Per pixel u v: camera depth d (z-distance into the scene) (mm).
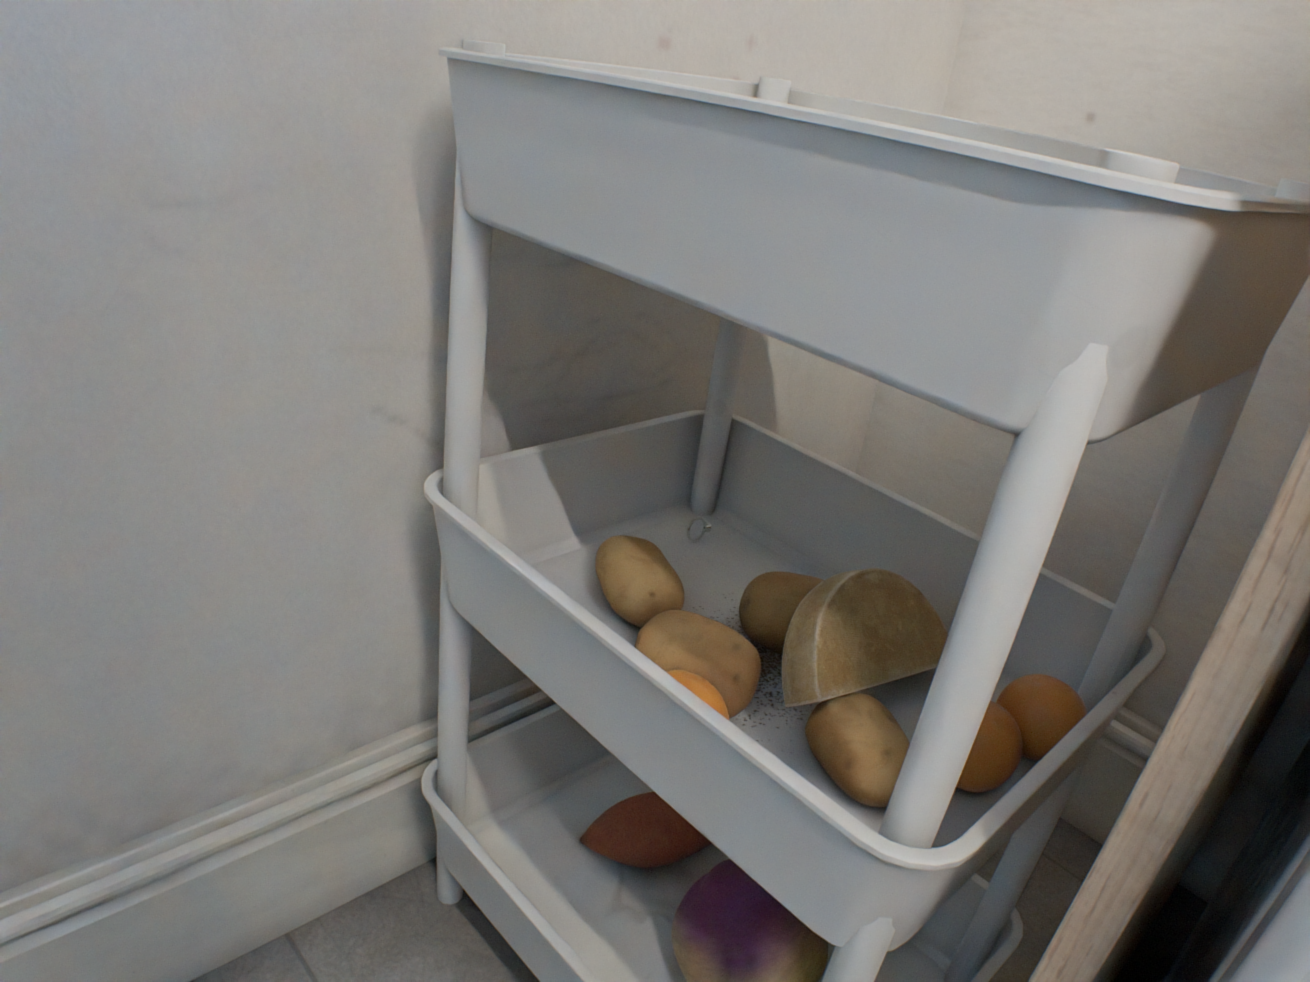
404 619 654
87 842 543
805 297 322
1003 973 727
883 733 462
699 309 733
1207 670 244
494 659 739
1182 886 833
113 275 427
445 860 689
